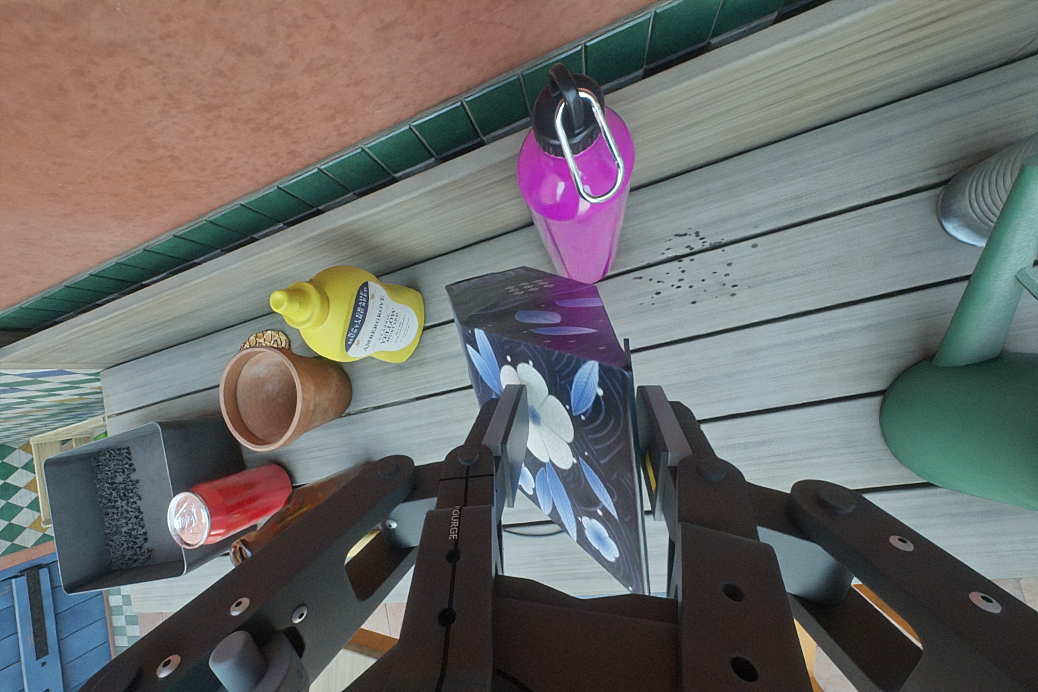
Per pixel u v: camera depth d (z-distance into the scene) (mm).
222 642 50
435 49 246
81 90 223
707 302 359
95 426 1194
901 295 317
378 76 256
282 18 208
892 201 318
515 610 51
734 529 59
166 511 511
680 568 50
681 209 367
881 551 53
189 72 226
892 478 317
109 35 198
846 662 58
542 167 202
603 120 162
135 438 529
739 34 279
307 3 203
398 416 459
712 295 358
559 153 178
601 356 91
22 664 1629
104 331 465
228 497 416
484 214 371
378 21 220
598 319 118
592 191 201
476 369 157
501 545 83
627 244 381
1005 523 296
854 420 325
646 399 102
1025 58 295
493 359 138
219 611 55
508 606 52
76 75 214
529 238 412
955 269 306
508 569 417
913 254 314
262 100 256
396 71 256
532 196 215
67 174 283
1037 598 908
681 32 267
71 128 246
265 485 461
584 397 97
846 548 55
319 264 405
